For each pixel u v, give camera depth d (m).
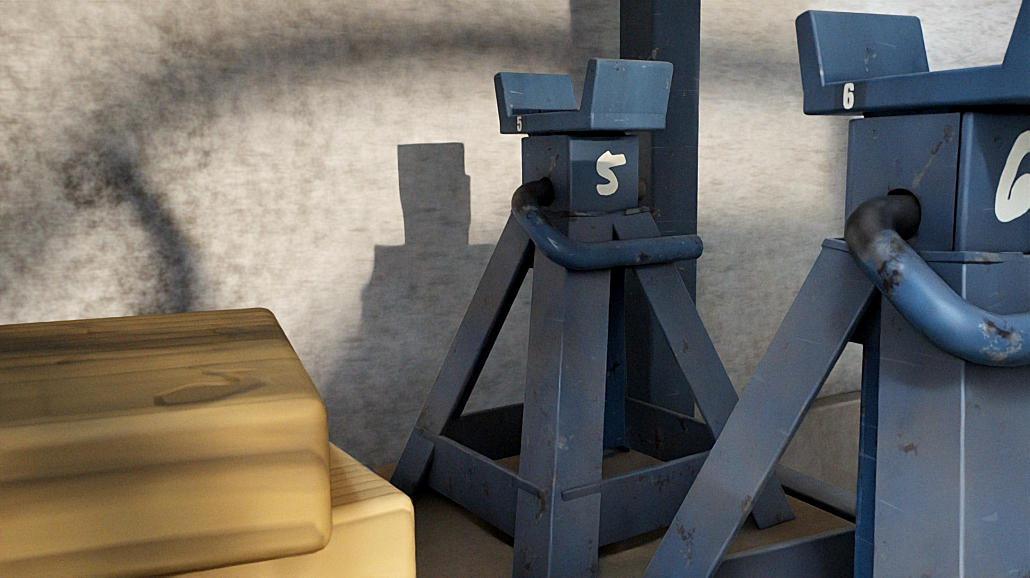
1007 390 0.273
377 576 0.246
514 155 0.742
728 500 0.339
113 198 0.604
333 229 0.678
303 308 0.674
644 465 0.646
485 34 0.716
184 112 0.618
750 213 0.869
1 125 0.569
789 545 0.400
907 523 0.271
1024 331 0.257
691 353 0.533
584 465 0.478
